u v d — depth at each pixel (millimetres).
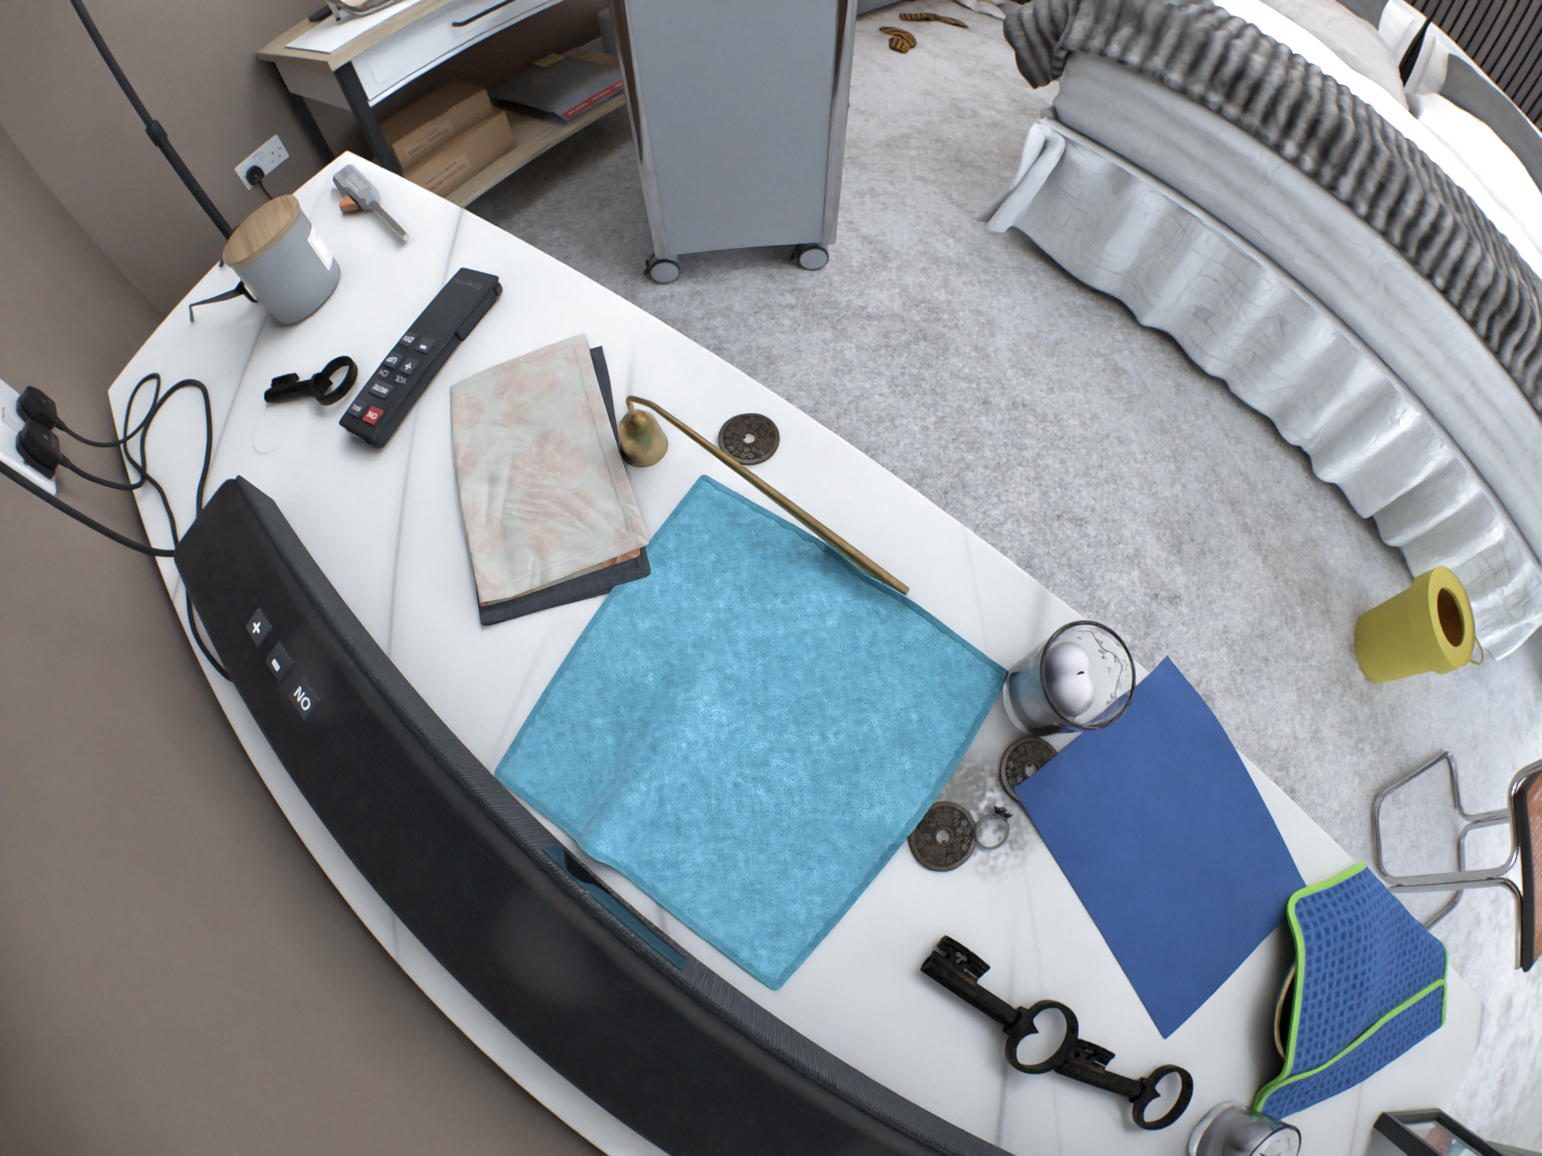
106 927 138
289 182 1160
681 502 389
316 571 351
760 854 322
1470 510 870
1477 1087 579
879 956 304
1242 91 757
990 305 1359
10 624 179
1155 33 787
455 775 282
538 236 1450
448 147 1156
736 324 1330
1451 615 886
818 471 398
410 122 1094
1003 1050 282
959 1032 287
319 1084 180
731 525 384
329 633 303
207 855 245
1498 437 716
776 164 1085
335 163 558
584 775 335
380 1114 194
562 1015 239
